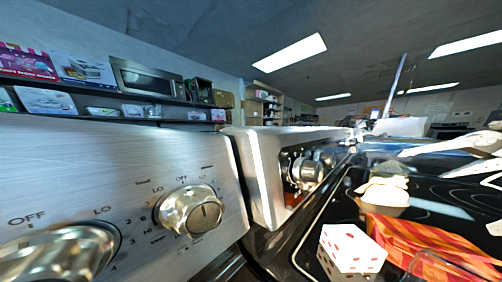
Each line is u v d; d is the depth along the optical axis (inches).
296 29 63.09
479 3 51.82
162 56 76.09
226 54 82.43
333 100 225.54
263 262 7.32
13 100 40.46
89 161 2.82
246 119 133.29
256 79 124.25
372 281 6.41
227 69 102.58
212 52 79.98
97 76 49.87
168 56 78.16
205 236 4.61
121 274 3.09
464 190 15.15
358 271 6.81
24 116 2.42
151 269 3.50
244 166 6.09
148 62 72.17
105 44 60.01
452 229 9.50
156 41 69.36
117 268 3.05
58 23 50.62
